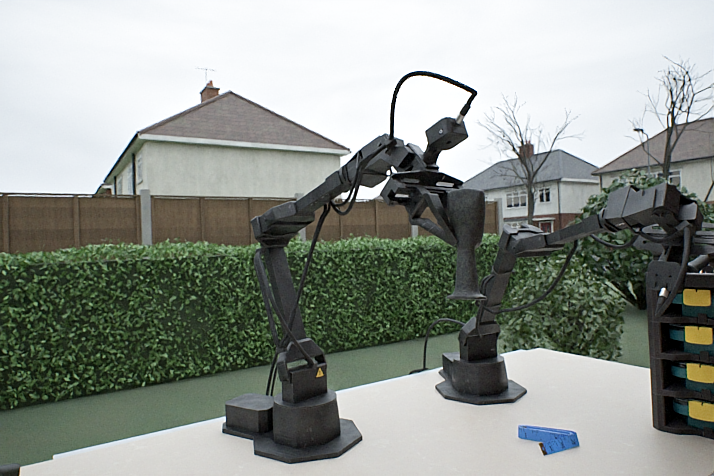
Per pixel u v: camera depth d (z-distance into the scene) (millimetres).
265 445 905
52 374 3914
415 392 1217
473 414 1050
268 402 1013
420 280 5688
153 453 911
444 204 729
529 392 1184
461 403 1123
